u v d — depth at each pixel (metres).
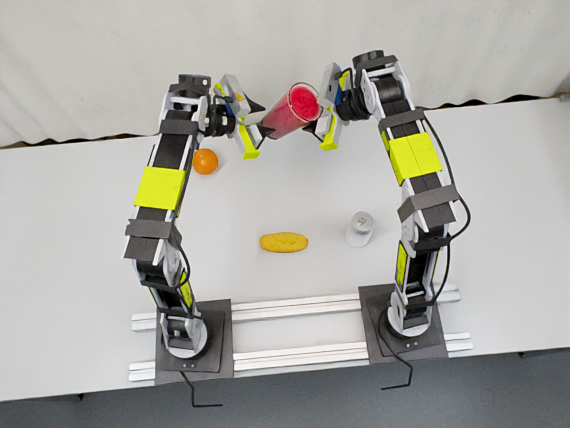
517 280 1.189
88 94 1.222
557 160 1.318
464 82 1.308
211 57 1.121
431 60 1.214
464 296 1.178
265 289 1.202
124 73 1.152
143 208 0.754
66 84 1.176
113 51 1.082
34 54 1.069
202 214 1.290
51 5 0.946
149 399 1.765
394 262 1.218
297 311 1.137
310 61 1.178
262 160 1.351
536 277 1.191
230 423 1.723
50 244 1.271
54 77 1.146
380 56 0.875
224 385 1.775
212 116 0.903
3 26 0.984
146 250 0.721
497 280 1.191
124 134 1.569
